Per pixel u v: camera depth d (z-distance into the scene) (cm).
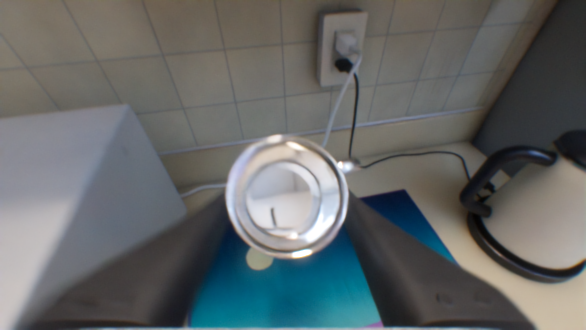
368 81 51.7
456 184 58.5
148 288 7.4
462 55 52.1
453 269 8.5
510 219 41.6
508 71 58.9
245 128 53.2
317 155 15.0
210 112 48.9
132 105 44.8
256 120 52.4
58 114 33.4
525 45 54.8
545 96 53.1
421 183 59.0
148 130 48.8
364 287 42.0
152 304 7.0
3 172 25.3
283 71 46.4
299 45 43.7
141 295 7.2
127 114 34.1
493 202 45.6
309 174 19.7
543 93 53.3
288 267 44.8
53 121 32.2
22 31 34.5
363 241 11.2
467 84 57.8
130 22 36.4
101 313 6.6
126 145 32.6
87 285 7.4
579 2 45.5
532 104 55.7
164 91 44.3
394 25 44.8
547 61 51.7
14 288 16.9
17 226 20.6
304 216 19.1
